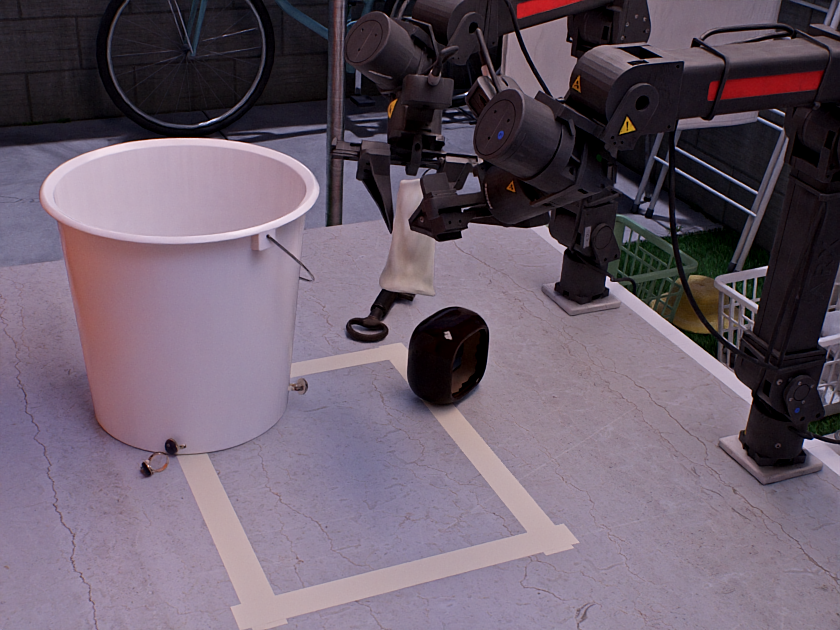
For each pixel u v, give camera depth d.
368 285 1.562
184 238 1.043
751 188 3.643
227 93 4.597
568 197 0.954
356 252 1.655
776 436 1.193
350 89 4.813
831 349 2.852
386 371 1.362
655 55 0.938
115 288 1.090
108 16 3.948
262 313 1.142
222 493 1.137
